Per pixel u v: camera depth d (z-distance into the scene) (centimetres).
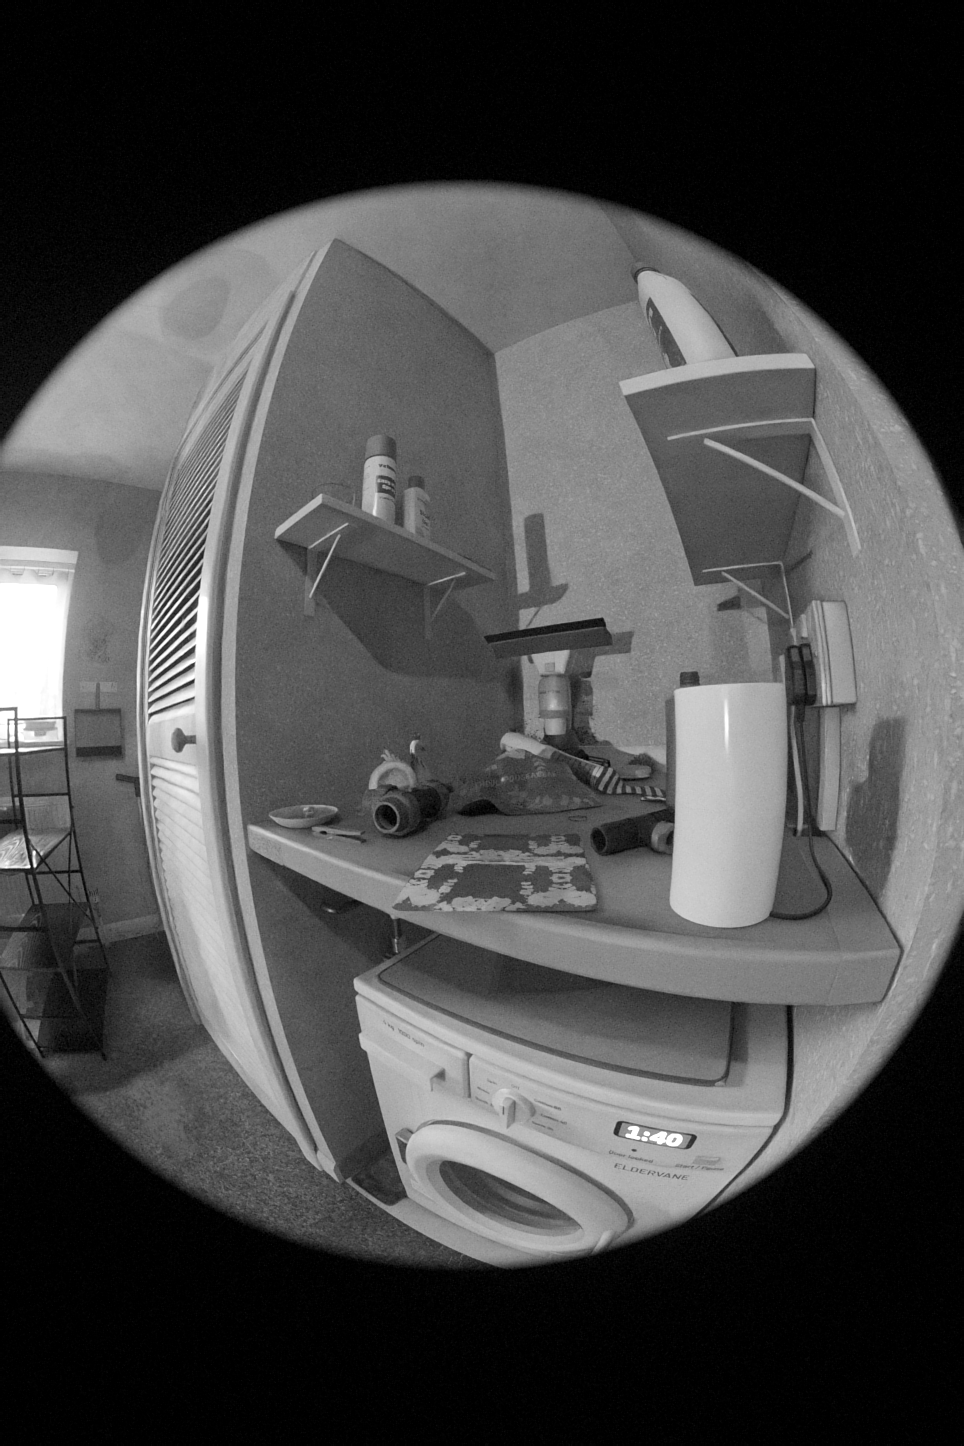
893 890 12.7
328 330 55.1
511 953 23.9
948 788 8.6
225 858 51.9
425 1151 32.9
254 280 57.2
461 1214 30.6
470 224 48.9
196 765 63.1
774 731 17.5
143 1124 43.8
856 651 21.0
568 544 96.7
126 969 114.3
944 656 8.7
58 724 133.6
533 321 89.7
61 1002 71.4
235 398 61.3
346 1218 36.3
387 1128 44.2
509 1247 29.4
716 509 33.7
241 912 52.1
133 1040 76.0
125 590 149.6
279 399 49.7
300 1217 33.3
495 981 42.9
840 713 26.3
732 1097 18.7
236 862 51.1
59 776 123.0
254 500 49.1
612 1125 22.8
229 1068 79.7
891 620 14.1
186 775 69.6
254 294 63.2
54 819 115.5
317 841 41.3
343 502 47.5
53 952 65.9
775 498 28.9
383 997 40.9
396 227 48.5
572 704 98.1
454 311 85.9
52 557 119.3
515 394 103.0
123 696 152.1
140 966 120.0
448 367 88.9
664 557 82.0
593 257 57.7
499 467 108.2
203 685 50.3
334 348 57.1
